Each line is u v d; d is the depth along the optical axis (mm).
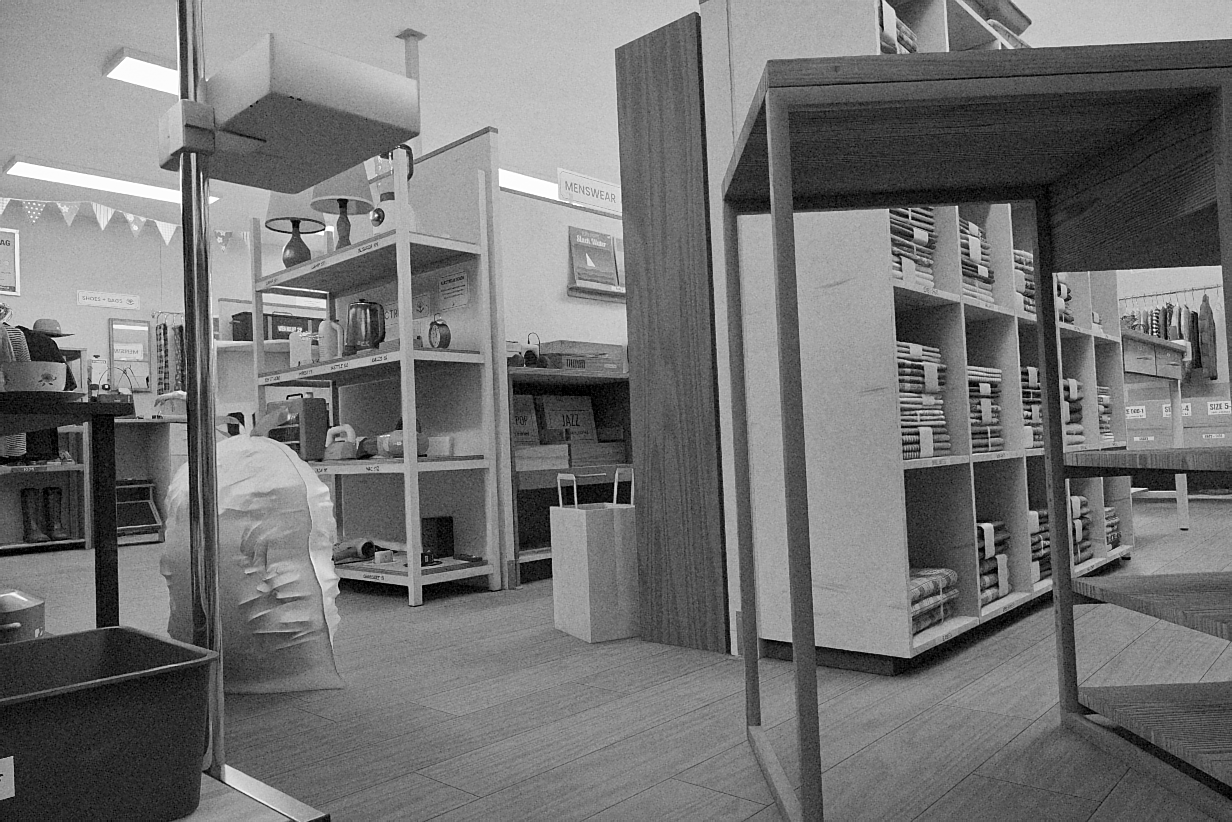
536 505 4159
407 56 3837
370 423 3964
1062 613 1505
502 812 1249
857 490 1900
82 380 5952
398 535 3814
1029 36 4131
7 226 5996
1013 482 2436
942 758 1383
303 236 7182
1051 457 1514
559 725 1636
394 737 1608
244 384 4743
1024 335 2790
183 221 1050
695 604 2204
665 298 2267
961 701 1675
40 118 4576
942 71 1057
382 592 3381
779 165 1053
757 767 1380
